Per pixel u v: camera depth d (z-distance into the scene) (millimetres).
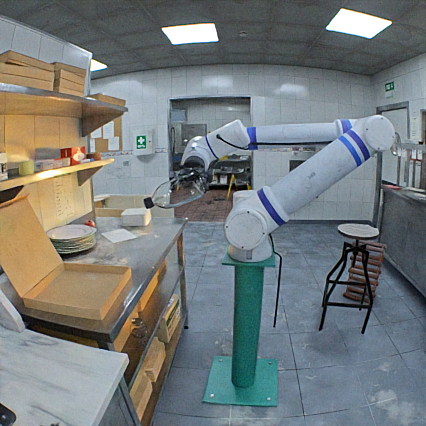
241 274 1282
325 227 4580
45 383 481
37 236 1001
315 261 3270
